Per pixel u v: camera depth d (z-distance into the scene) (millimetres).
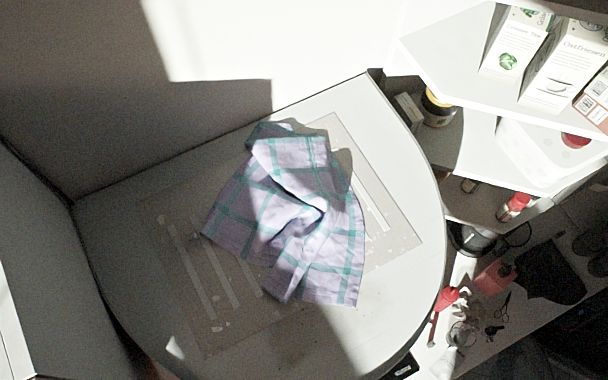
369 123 920
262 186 847
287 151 872
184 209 847
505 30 754
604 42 673
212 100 815
